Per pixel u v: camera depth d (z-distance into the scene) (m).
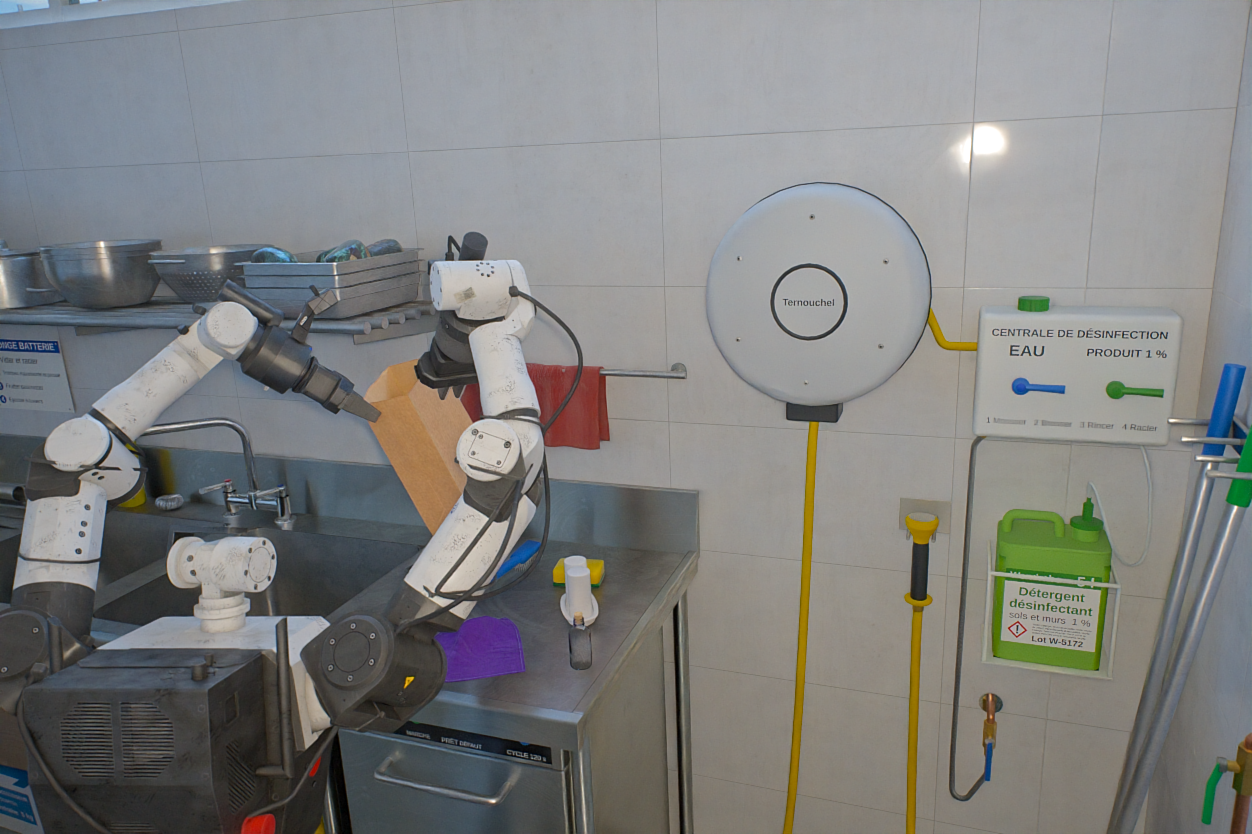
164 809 0.949
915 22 1.659
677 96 1.837
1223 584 1.449
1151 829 1.847
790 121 1.777
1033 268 1.701
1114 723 1.874
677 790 2.288
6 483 2.597
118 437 1.282
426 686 1.108
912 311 1.601
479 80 1.969
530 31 1.903
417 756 1.630
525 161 1.983
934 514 1.870
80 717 0.941
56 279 2.102
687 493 2.027
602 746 1.689
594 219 1.965
